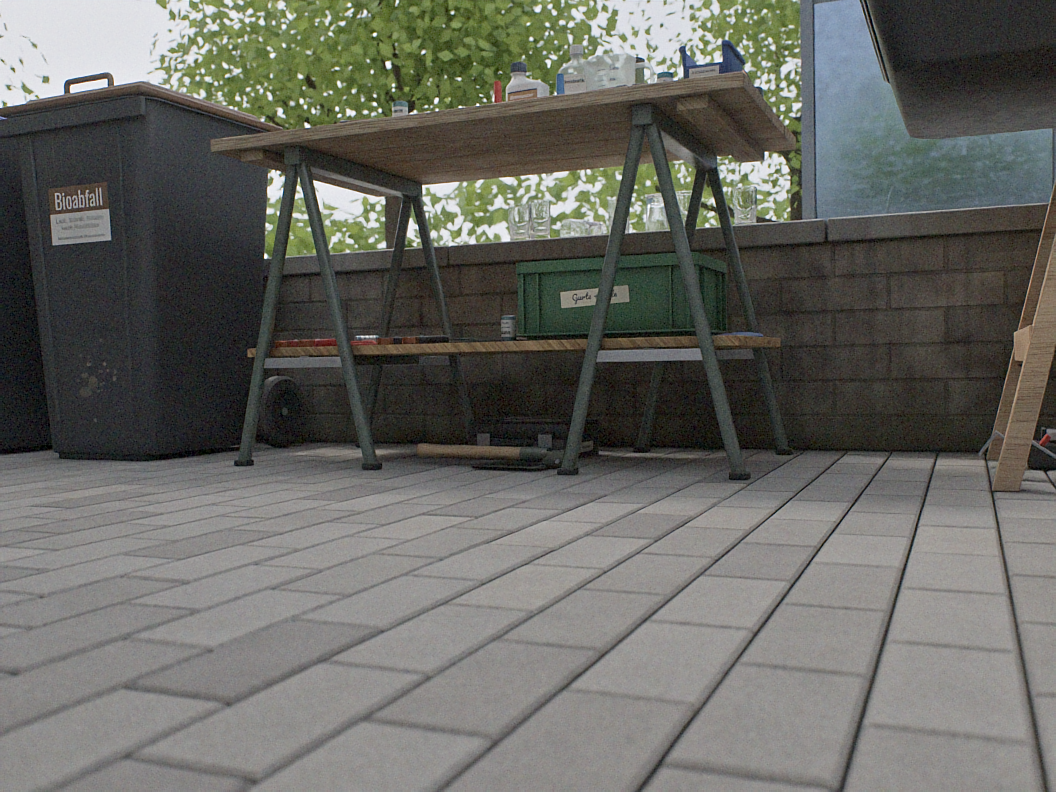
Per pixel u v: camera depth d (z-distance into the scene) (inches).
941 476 75.08
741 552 47.33
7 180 109.80
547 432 92.73
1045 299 64.69
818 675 28.83
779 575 42.20
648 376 104.28
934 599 37.52
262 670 30.31
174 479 83.01
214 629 35.17
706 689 28.03
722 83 72.89
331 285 88.39
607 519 57.90
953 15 64.13
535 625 34.95
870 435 96.02
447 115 81.55
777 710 26.05
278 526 57.64
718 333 88.77
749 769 22.40
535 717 25.84
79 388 102.27
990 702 26.39
